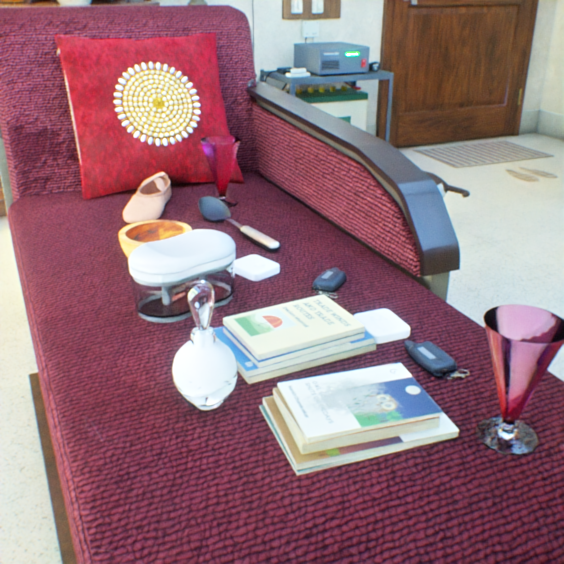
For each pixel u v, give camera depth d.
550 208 3.042
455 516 0.723
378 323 1.077
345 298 1.195
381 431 0.811
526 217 2.928
